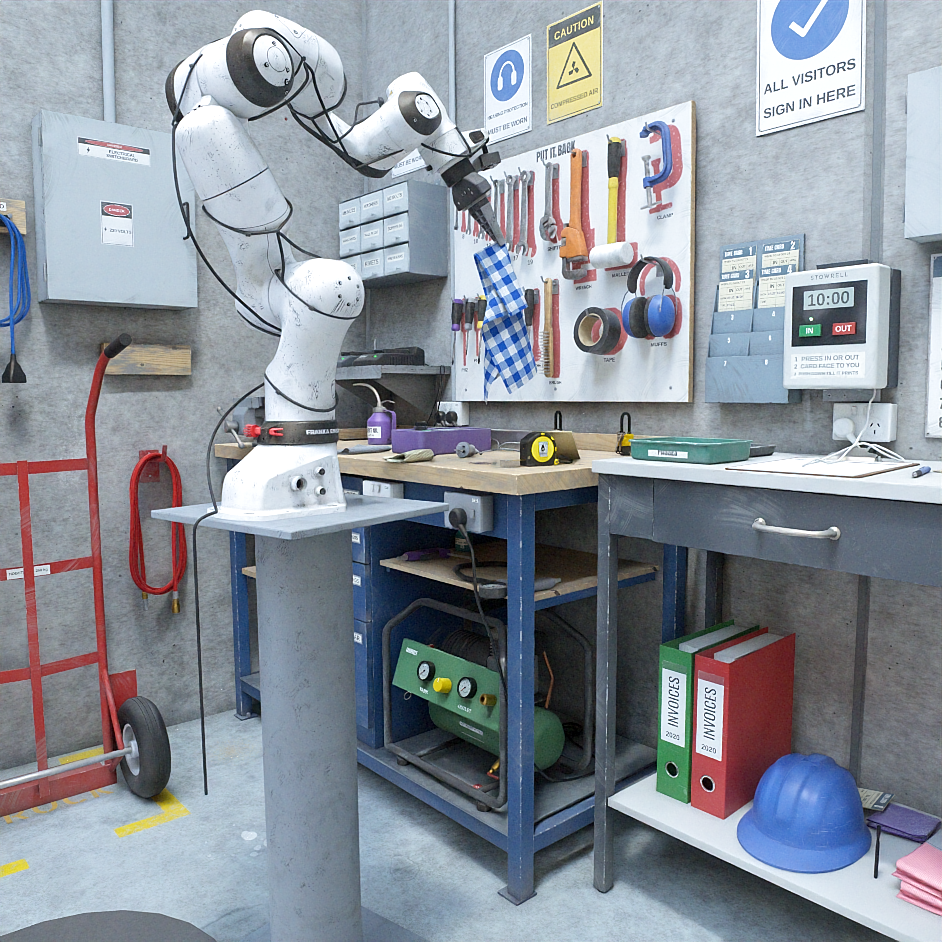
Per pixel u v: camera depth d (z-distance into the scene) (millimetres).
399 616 2011
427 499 1832
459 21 2489
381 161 1501
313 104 1303
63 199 2165
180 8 2442
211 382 2594
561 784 1892
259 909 1647
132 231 2290
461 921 1608
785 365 1646
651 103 1982
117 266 2270
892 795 1610
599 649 1655
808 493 1296
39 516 2285
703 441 1663
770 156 1759
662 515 1515
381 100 1480
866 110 1599
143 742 2022
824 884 1356
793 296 1621
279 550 1245
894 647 1628
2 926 1580
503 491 1574
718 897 1674
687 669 1617
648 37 1974
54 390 2290
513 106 2336
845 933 1549
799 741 1799
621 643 2170
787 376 1644
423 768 1931
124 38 2343
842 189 1646
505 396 2395
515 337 1626
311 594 1252
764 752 1675
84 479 2359
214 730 2546
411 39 2674
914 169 1470
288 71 1129
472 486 1642
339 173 2848
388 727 2043
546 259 2234
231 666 2704
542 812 1765
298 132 2733
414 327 2764
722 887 1709
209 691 2658
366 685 2062
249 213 1158
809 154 1692
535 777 1928
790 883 1367
